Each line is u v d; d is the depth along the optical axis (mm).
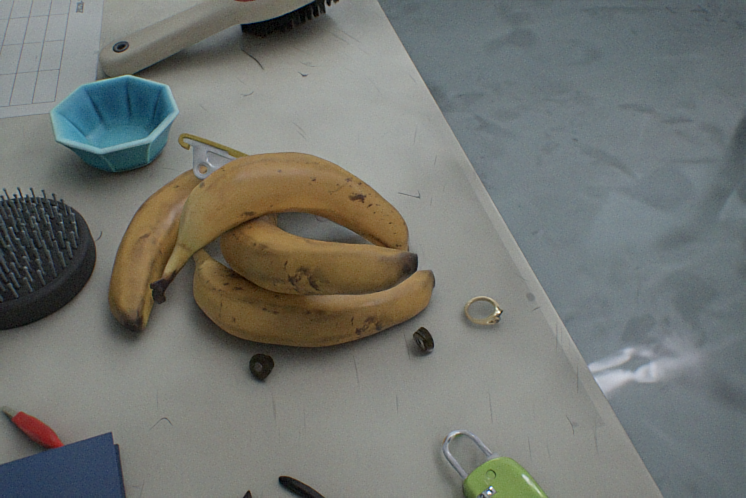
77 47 631
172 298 445
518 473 355
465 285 453
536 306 443
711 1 2195
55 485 350
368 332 413
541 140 1750
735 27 2097
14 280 419
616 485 366
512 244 477
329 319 400
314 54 626
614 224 1561
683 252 1507
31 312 424
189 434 384
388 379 407
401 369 412
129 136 537
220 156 467
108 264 464
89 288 450
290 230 485
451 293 449
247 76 604
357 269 364
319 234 482
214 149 464
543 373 410
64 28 651
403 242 453
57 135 495
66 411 393
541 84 1905
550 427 388
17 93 586
